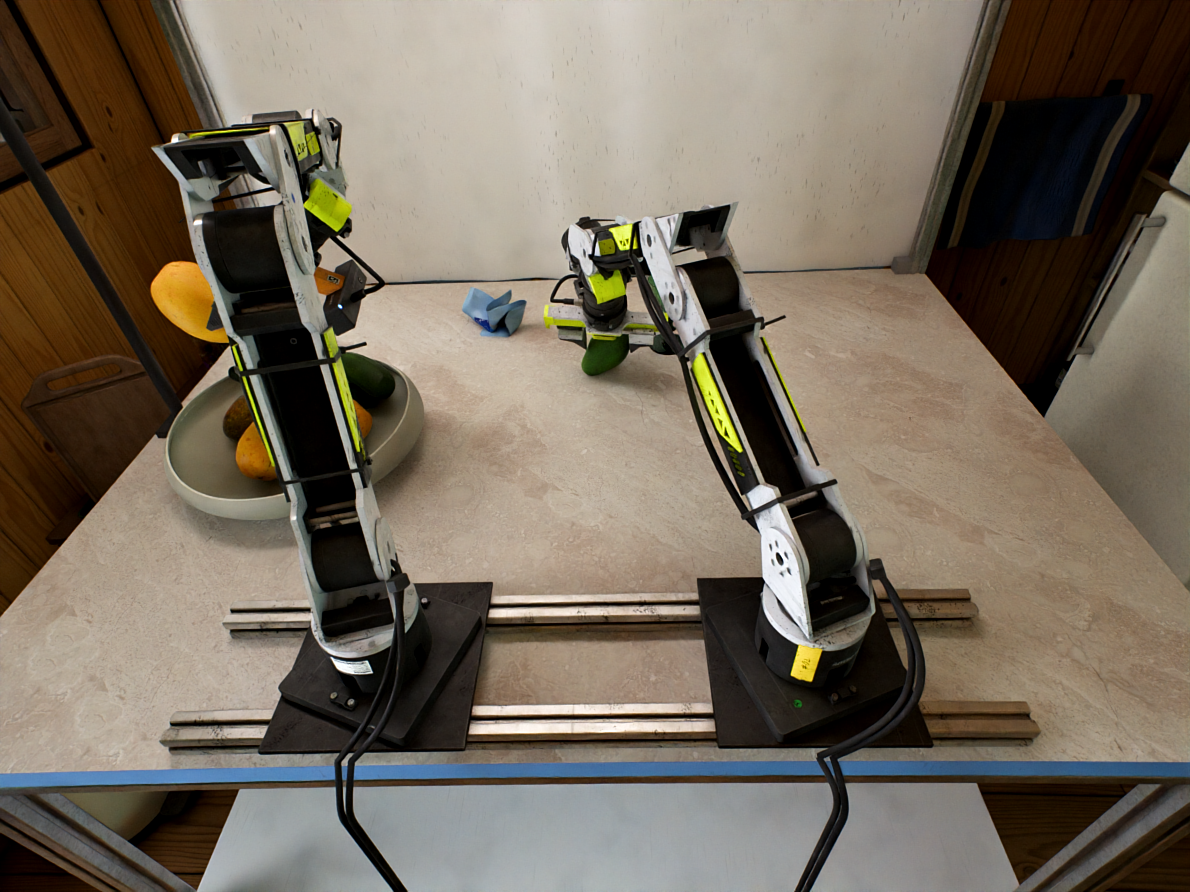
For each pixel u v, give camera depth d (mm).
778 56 1101
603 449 943
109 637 732
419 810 1149
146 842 1347
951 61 1107
